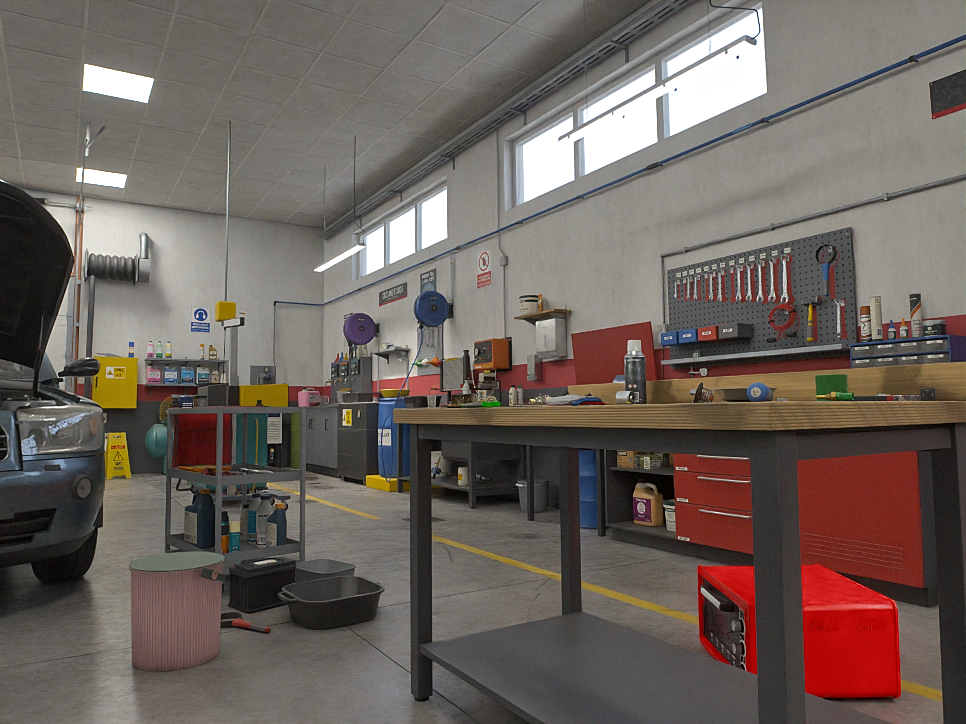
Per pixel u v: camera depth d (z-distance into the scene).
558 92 6.158
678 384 2.011
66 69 6.119
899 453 2.914
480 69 6.258
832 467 3.169
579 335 5.631
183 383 10.066
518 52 5.962
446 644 1.994
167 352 10.003
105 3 5.140
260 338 10.900
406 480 7.333
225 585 3.374
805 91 4.074
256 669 2.255
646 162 5.193
